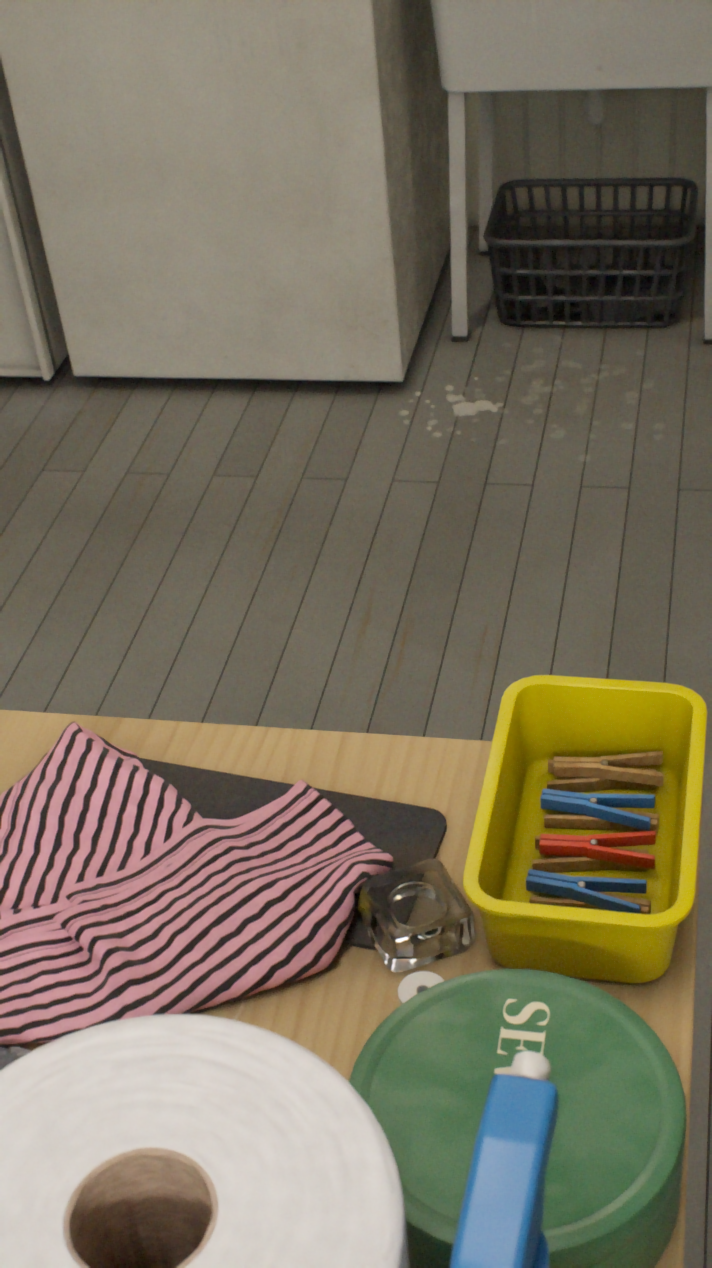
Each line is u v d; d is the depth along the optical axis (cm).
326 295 299.4
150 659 251.7
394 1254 58.0
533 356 318.1
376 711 236.8
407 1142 77.9
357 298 298.5
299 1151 61.3
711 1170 172.0
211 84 277.5
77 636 258.3
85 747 108.6
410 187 305.2
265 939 95.4
